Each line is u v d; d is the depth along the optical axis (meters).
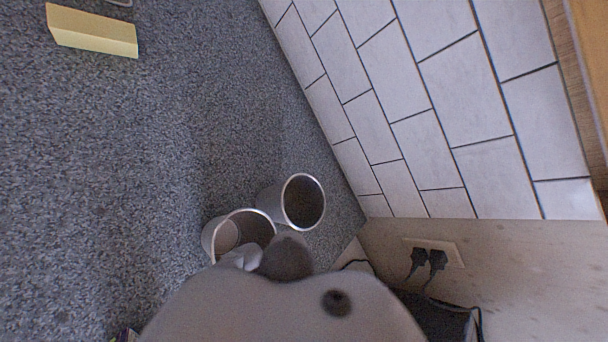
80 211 0.255
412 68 0.338
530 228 0.339
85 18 0.263
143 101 0.312
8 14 0.248
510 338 0.456
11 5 0.250
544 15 0.233
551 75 0.248
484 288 0.443
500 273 0.405
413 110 0.367
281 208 0.291
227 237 0.348
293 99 0.488
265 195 0.354
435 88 0.331
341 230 0.507
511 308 0.423
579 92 0.240
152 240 0.291
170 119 0.330
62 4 0.277
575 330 0.364
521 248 0.361
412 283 0.582
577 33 0.059
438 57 0.310
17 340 0.213
